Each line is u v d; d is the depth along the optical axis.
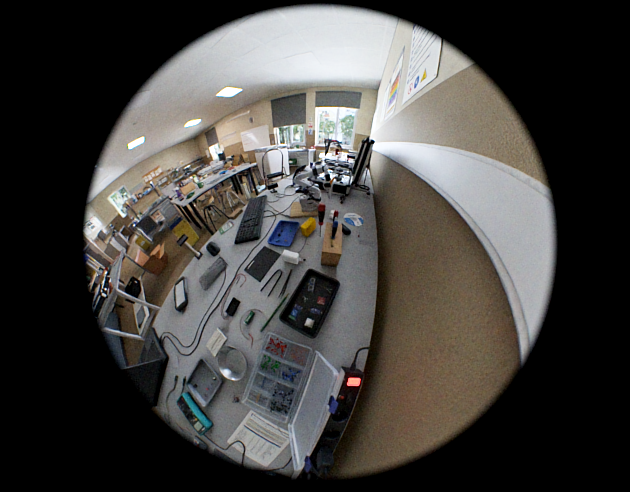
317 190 0.531
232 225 0.543
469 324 0.060
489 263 0.058
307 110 2.300
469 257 0.098
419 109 0.195
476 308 0.060
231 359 0.177
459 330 0.072
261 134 3.161
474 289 0.074
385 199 0.665
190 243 1.216
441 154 0.125
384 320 0.314
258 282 0.359
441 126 0.126
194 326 0.205
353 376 0.161
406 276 0.289
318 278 0.383
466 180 0.079
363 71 0.735
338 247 0.363
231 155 4.104
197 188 1.144
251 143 3.514
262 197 0.721
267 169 2.571
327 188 0.530
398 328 0.227
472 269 0.087
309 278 0.381
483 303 0.051
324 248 0.358
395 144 0.408
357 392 0.130
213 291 0.308
